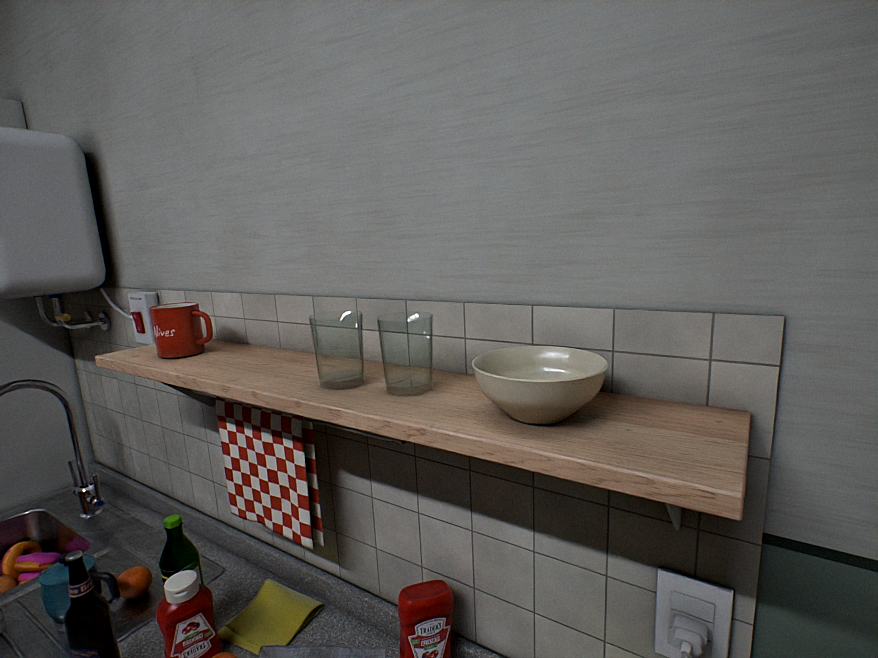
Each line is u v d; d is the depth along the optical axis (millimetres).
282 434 815
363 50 683
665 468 392
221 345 955
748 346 492
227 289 971
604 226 552
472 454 473
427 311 704
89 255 1138
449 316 684
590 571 641
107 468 1464
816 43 424
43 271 1067
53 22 1143
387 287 744
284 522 867
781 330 474
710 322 507
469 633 783
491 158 610
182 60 908
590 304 578
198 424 1127
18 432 1364
